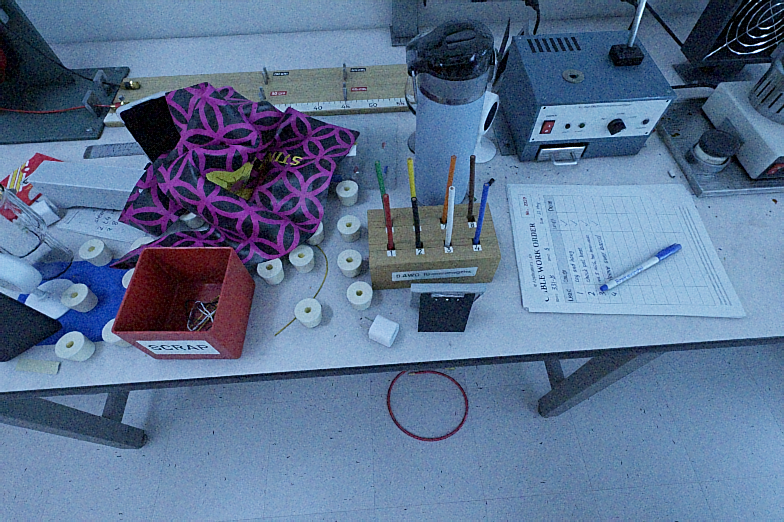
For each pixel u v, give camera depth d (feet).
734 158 2.196
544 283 1.812
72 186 1.890
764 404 4.094
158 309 1.676
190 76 2.577
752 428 3.978
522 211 2.027
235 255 1.599
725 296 1.766
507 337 1.691
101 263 1.870
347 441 3.950
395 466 3.832
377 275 1.699
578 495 3.695
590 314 1.742
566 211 2.025
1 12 2.144
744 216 2.008
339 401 4.148
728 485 3.726
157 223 1.859
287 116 2.118
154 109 1.832
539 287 1.801
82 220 2.023
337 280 1.840
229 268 1.542
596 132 2.057
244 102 1.919
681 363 4.320
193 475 3.808
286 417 4.071
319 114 2.412
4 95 2.515
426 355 1.654
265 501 3.693
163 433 4.003
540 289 1.795
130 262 1.734
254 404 4.140
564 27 2.901
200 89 1.701
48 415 2.843
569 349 1.662
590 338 1.686
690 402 4.111
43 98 2.496
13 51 2.346
